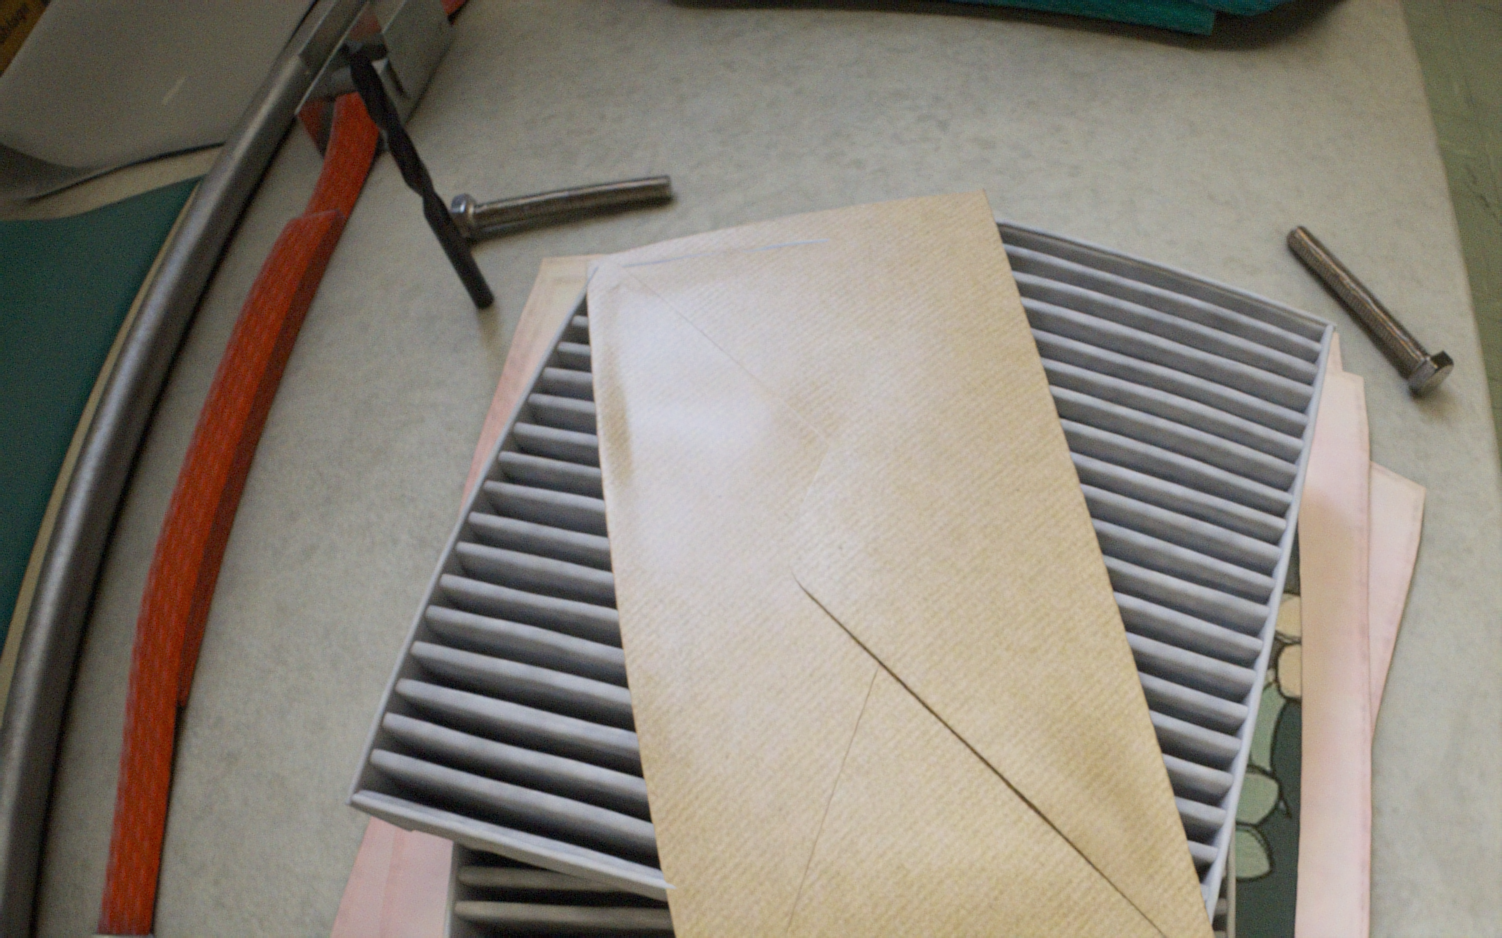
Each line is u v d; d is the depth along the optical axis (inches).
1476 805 11.67
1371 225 12.53
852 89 11.34
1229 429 8.84
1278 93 12.62
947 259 8.39
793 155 11.07
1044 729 7.92
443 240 8.70
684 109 10.87
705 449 7.73
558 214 10.26
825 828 7.57
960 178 11.44
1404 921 11.34
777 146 11.04
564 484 7.79
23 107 7.05
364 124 9.58
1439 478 12.13
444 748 7.31
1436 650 11.81
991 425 8.23
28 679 7.82
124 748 8.63
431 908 9.01
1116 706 8.12
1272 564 8.76
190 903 8.84
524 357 9.73
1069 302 8.79
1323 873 10.75
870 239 8.30
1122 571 8.39
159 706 8.70
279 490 9.43
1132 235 11.77
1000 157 11.59
